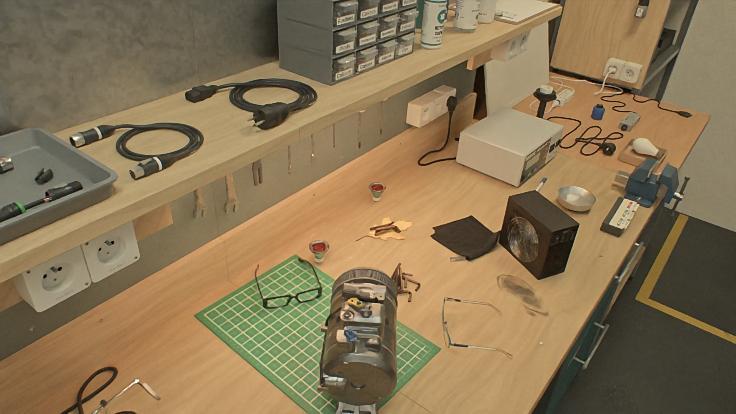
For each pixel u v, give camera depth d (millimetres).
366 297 982
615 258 1458
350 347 921
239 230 1272
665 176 1626
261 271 1338
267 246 1375
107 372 1069
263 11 1102
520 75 2281
